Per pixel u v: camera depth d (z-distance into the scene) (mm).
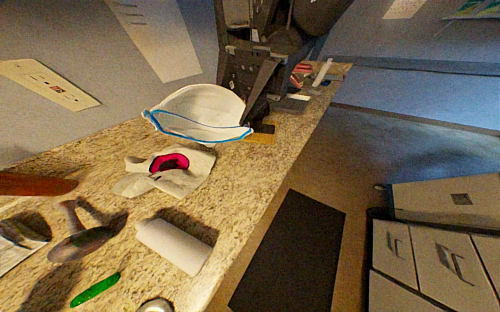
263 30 154
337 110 2224
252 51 113
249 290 697
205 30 398
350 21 1414
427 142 1574
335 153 1461
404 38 1339
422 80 1535
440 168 1284
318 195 1096
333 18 110
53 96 244
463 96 1488
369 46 1505
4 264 192
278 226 920
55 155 285
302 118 525
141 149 402
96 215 258
